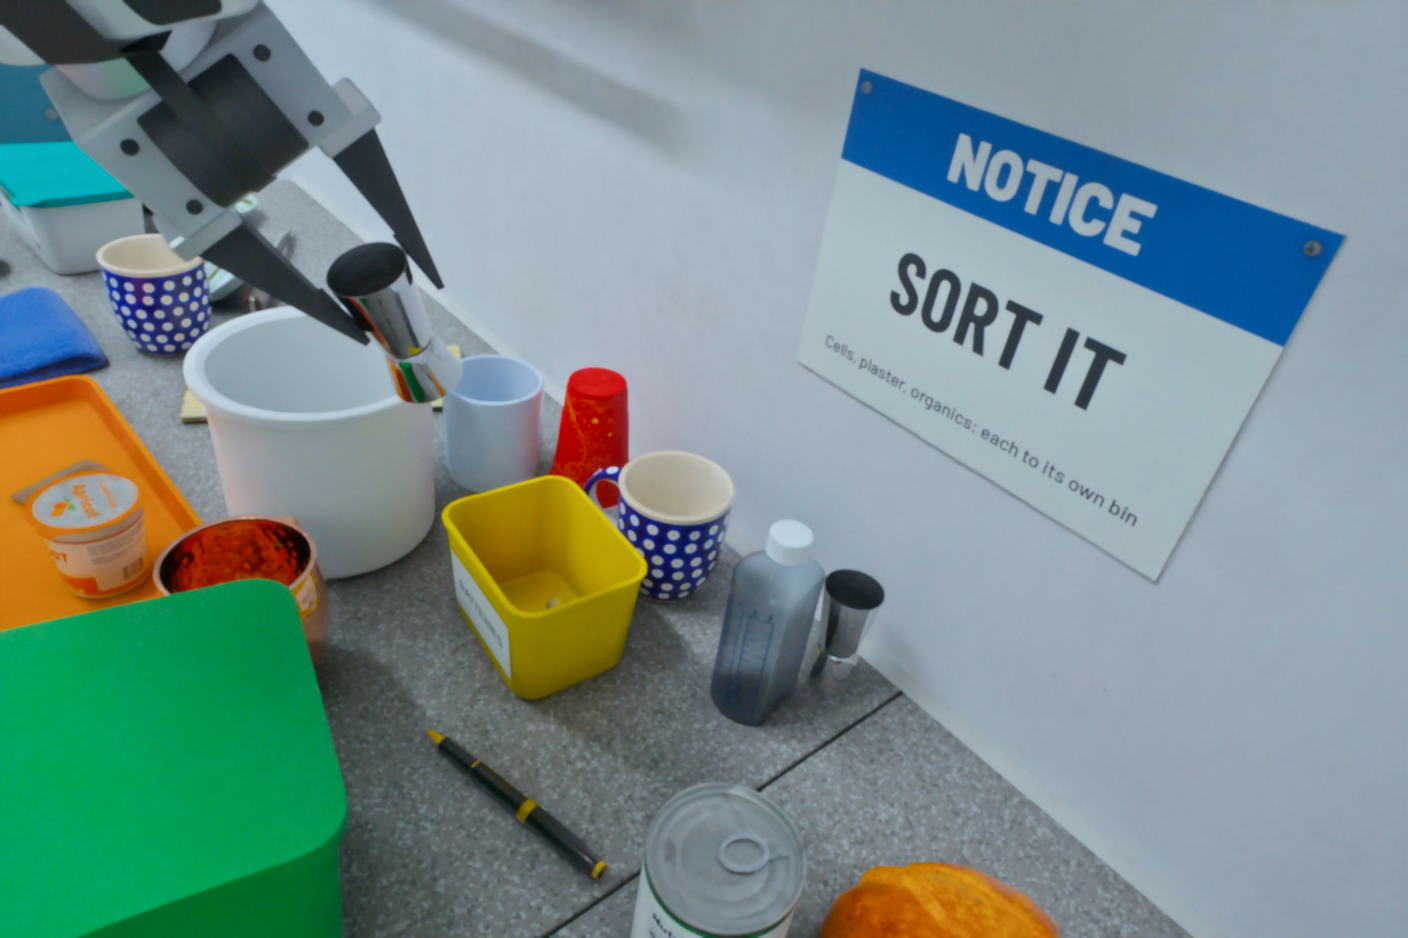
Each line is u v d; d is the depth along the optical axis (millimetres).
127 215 1024
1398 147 383
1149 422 491
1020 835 594
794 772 609
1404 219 387
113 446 789
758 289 688
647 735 617
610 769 592
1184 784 541
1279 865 512
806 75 597
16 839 359
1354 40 384
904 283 583
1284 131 409
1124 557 525
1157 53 438
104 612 452
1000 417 559
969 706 651
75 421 810
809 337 659
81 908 341
